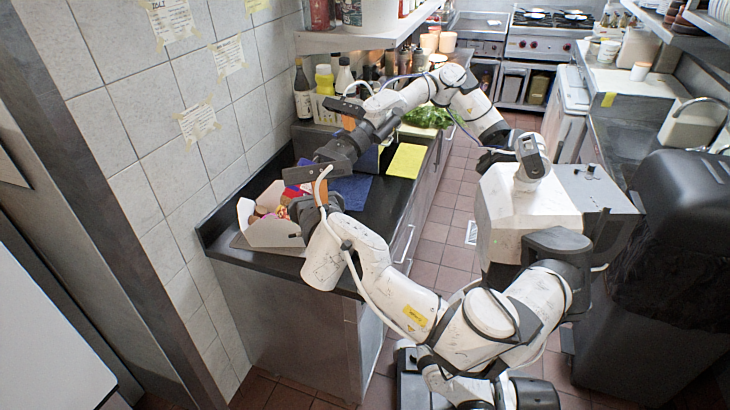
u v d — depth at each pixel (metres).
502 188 0.864
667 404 1.582
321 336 1.339
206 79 1.142
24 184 0.923
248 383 1.762
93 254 1.067
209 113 1.180
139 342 1.390
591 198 0.807
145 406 1.724
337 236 0.568
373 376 1.818
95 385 0.907
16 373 0.734
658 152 1.290
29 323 0.738
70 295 1.328
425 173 2.077
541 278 0.606
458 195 3.013
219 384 1.529
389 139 1.695
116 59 0.863
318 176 0.650
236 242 1.283
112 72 0.860
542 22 3.724
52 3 0.722
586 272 0.663
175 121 1.059
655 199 1.191
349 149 0.939
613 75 2.584
